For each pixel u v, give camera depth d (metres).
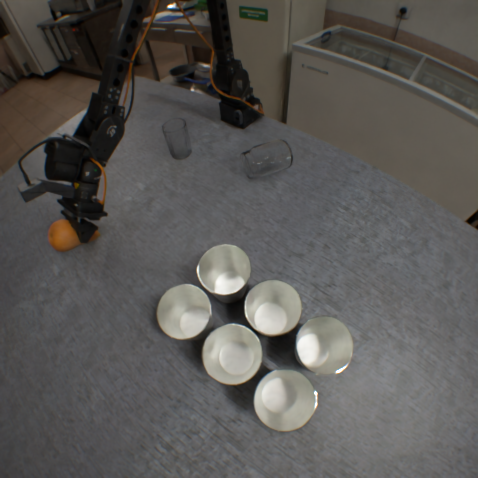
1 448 0.325
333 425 0.361
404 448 0.326
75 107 2.585
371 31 1.291
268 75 1.412
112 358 0.429
